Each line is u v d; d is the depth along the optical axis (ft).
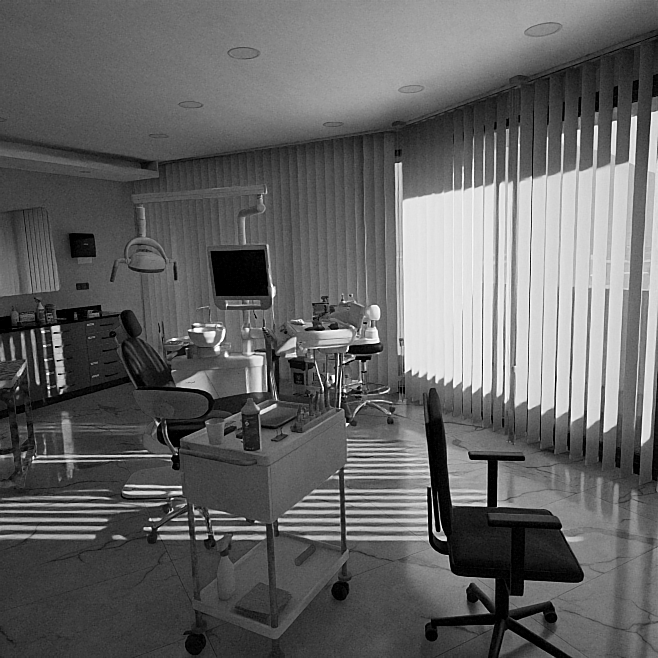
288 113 15.254
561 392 12.710
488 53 11.020
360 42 10.210
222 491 6.241
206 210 21.530
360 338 10.690
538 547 6.312
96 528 10.201
